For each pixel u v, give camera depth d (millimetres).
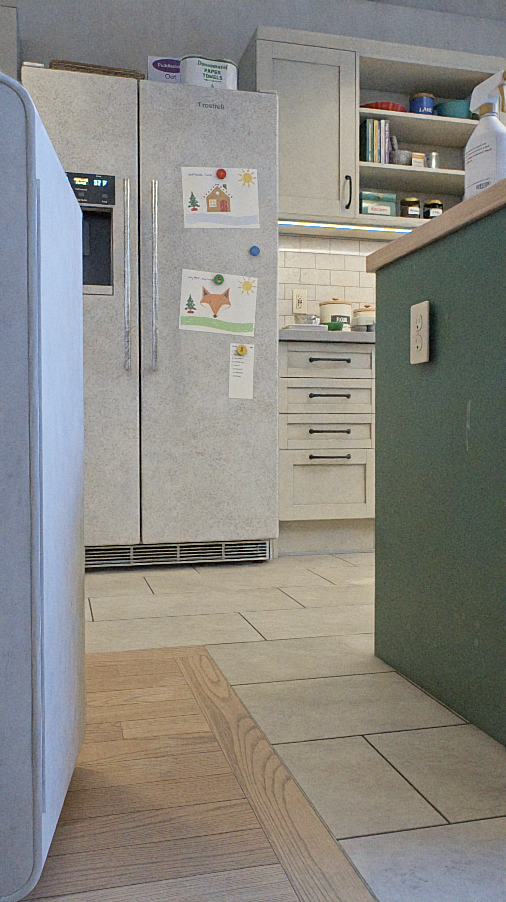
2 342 793
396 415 1631
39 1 3371
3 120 787
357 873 891
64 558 946
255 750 1234
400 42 3798
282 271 3675
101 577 2695
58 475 902
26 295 794
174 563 2868
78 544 1105
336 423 3140
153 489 2763
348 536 3227
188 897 846
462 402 1366
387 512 1680
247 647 1821
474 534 1330
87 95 2669
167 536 2780
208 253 2790
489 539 1284
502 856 926
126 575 2731
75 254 1086
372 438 3173
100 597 2370
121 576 2713
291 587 2518
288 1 3651
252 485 2854
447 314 1416
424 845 951
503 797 1075
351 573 2763
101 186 2687
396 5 3788
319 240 3717
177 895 849
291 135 3329
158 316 2751
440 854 931
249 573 2765
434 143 3788
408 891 856
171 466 2777
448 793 1087
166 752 1227
